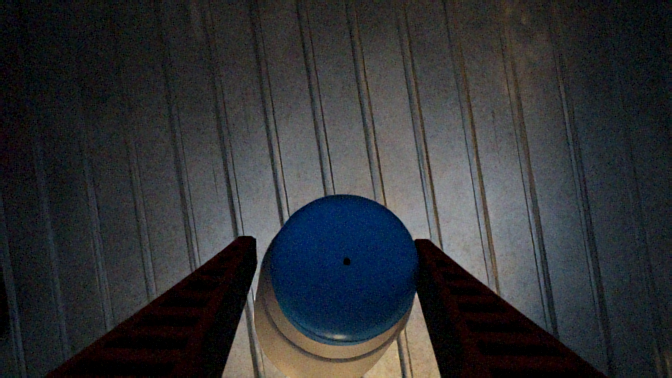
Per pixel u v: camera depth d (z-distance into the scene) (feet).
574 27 1.664
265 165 1.713
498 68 1.675
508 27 1.678
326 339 0.416
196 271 0.411
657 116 1.646
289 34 1.715
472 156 1.715
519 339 0.316
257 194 1.713
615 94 1.692
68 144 1.751
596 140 1.656
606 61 1.658
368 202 0.451
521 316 0.344
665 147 1.643
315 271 0.422
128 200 1.737
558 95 1.664
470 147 1.716
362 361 0.506
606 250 1.649
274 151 1.752
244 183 1.716
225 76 1.725
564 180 1.659
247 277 0.449
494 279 1.706
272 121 1.754
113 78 1.746
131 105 1.741
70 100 1.753
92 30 1.752
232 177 1.759
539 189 1.663
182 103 1.731
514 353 0.317
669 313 1.636
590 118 1.657
